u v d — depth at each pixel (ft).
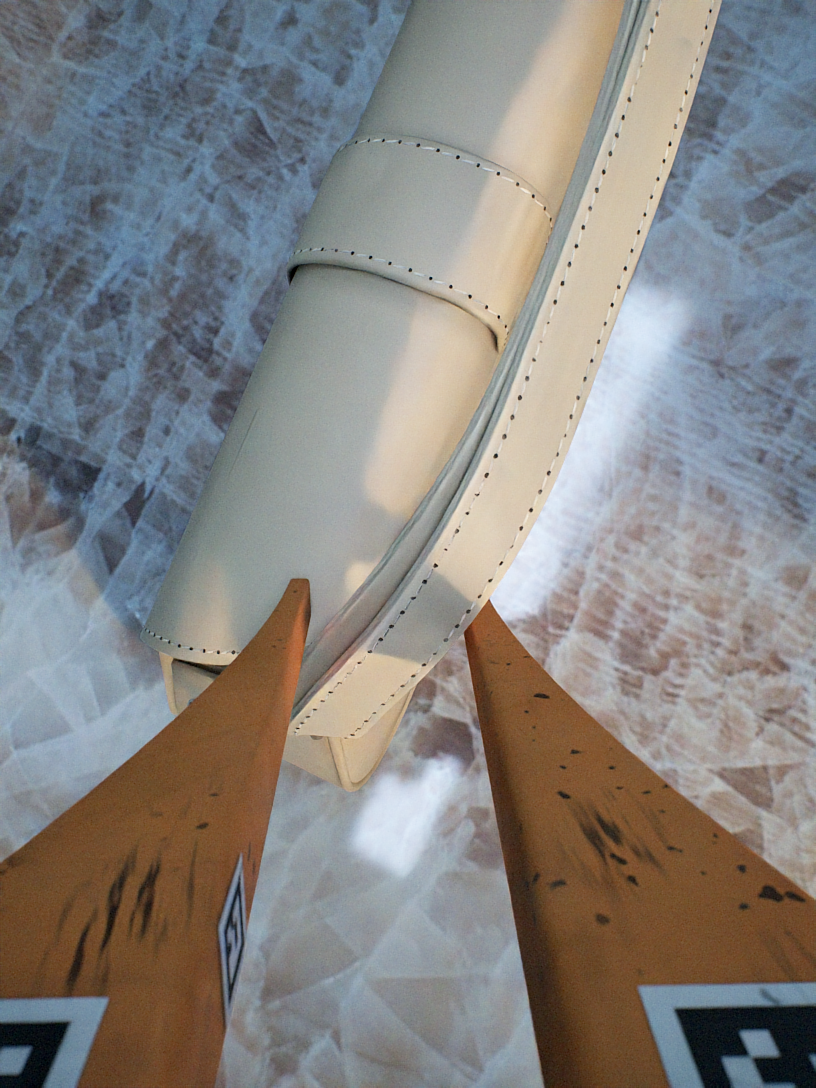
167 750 0.354
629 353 1.060
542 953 0.260
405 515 0.616
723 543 1.043
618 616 1.045
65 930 0.254
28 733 1.075
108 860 0.286
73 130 1.111
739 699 1.033
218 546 0.613
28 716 1.076
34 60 1.118
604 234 0.465
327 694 0.508
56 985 0.234
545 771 0.337
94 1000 0.229
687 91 0.488
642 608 1.044
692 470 1.049
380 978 1.039
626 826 0.302
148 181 1.102
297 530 0.596
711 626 1.039
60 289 1.101
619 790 0.324
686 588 1.043
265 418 0.620
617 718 1.039
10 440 1.095
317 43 1.100
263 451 0.613
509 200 0.594
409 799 1.047
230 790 0.326
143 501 1.082
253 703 0.394
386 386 0.598
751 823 1.025
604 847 0.291
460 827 1.043
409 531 0.479
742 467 1.046
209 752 0.352
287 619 0.496
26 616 1.083
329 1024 1.039
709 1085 0.205
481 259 0.592
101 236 1.102
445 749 1.048
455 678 1.052
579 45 0.610
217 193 1.097
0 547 1.089
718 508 1.045
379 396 0.598
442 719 1.050
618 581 1.047
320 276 0.628
